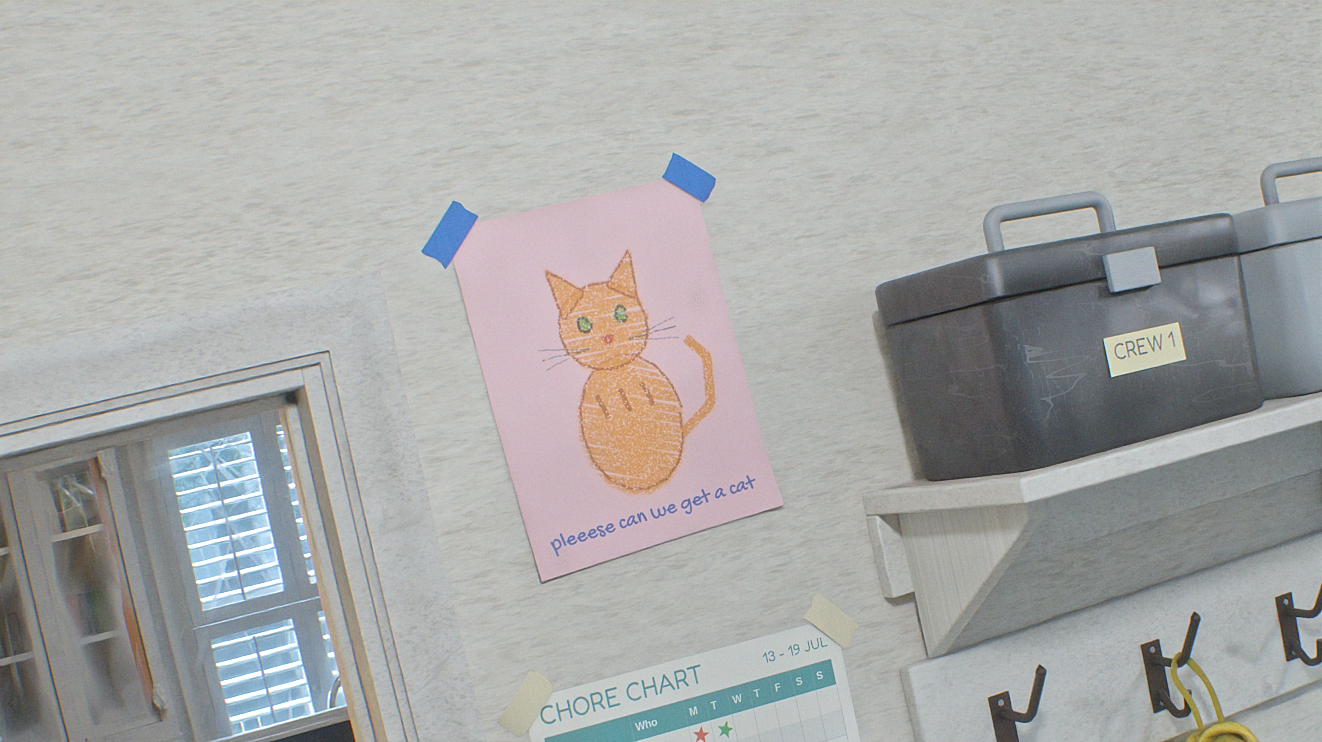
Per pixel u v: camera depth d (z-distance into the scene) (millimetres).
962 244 1590
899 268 1558
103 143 1240
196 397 1271
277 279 1303
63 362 1208
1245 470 1709
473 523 1370
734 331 1482
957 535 1449
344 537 1321
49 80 1220
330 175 1325
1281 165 1614
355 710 1359
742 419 1480
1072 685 1603
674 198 1460
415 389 1352
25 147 1211
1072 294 1384
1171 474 1666
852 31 1547
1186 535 1695
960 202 1591
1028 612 1606
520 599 1386
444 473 1361
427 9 1365
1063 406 1377
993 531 1403
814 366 1515
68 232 1227
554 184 1412
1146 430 1419
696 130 1472
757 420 1486
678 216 1461
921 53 1579
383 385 1323
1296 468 1742
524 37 1403
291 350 1295
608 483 1423
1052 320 1373
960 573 1458
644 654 1433
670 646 1444
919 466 1559
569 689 1401
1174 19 1721
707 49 1480
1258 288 1548
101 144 1239
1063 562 1627
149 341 1239
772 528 1491
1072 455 1381
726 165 1484
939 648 1522
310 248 1316
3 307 1202
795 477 1503
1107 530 1628
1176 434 1416
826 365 1521
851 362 1532
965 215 1593
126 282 1247
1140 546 1669
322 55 1323
